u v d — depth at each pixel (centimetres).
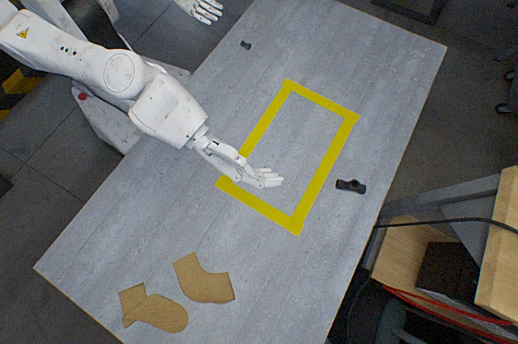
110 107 124.9
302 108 85.5
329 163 78.6
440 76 176.6
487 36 189.4
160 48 185.5
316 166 78.3
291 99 86.7
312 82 89.2
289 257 69.1
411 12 192.8
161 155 79.6
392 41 95.8
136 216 73.0
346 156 79.4
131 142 118.2
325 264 68.4
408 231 90.5
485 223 51.4
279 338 62.5
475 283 66.4
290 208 73.8
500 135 160.5
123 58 41.0
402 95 87.3
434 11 189.1
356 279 99.4
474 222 54.0
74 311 126.5
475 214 54.8
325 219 72.6
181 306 64.7
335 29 98.0
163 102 40.7
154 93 40.5
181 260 68.6
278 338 62.5
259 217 72.9
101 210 73.6
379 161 78.8
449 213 62.3
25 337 122.7
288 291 66.1
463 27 192.6
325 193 75.3
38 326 124.3
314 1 103.3
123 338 62.5
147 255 69.3
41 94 171.7
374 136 81.8
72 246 70.1
